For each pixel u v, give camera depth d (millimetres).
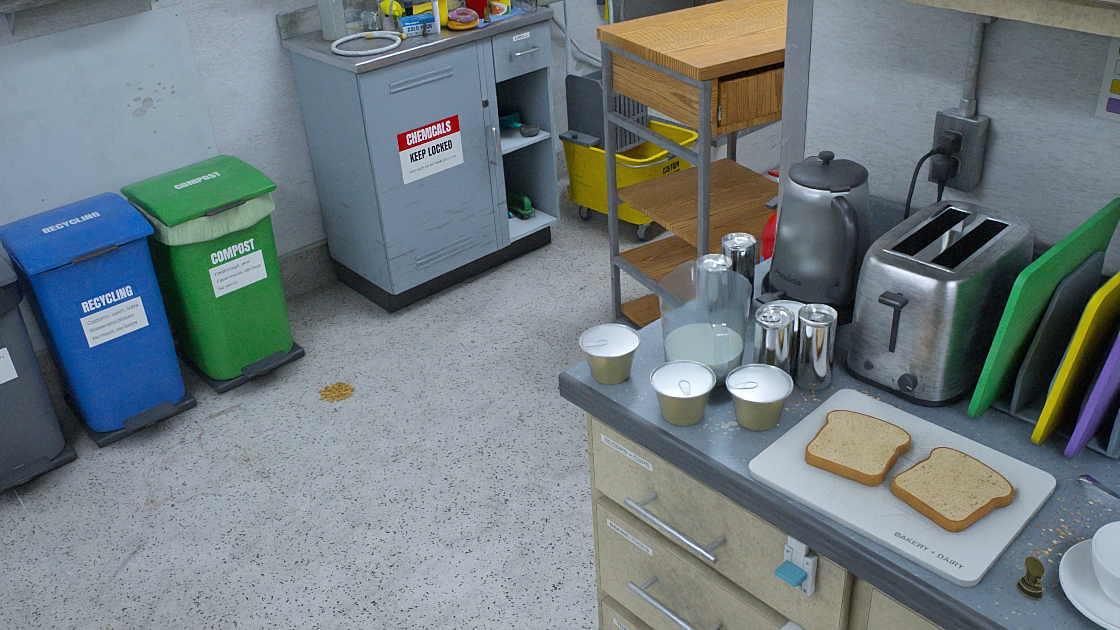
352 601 2312
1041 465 1212
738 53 2504
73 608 2339
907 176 1619
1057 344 1311
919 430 1269
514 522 2510
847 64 1624
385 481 2679
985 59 1441
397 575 2376
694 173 3144
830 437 1245
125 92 2976
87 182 2994
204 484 2713
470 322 3370
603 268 3642
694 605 1464
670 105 2651
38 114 2833
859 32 1584
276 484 2695
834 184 1435
